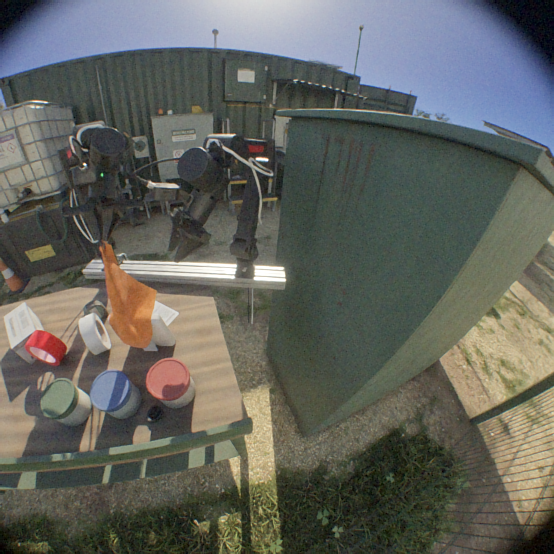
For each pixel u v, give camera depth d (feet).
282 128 10.635
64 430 1.124
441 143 0.725
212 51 6.941
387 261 1.266
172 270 2.433
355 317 1.697
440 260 0.908
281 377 4.196
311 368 2.723
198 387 1.568
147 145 8.837
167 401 1.297
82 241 6.801
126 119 7.822
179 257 1.371
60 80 5.336
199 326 2.021
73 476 2.133
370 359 1.583
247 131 10.395
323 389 2.481
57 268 6.889
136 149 8.676
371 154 1.147
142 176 9.970
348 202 1.487
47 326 1.803
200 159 1.011
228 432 1.170
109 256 1.234
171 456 2.708
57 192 5.718
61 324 1.852
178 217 1.421
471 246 0.736
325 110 1.272
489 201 0.611
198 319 2.084
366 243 1.416
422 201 0.927
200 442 1.172
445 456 2.893
